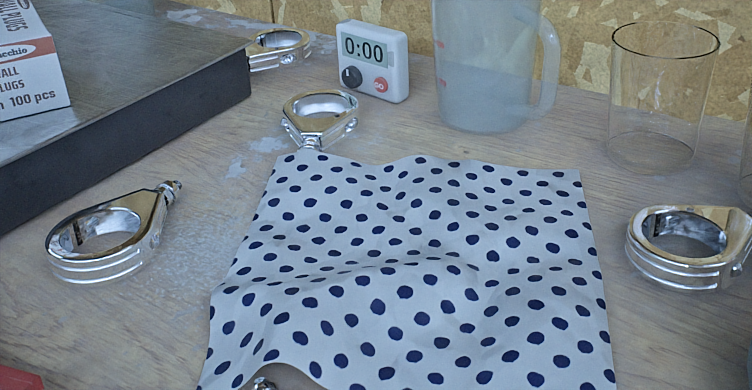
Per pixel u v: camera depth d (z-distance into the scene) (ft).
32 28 1.933
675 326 1.487
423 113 2.298
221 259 1.705
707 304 1.539
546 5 2.379
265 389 1.295
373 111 2.321
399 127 2.225
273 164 2.063
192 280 1.647
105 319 1.560
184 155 2.125
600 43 2.334
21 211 1.828
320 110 2.320
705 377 1.379
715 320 1.500
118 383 1.411
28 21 1.978
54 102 1.952
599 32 2.322
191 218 1.855
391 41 2.257
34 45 1.878
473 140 2.142
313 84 2.507
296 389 1.377
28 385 1.272
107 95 2.024
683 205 1.715
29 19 1.991
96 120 1.921
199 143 2.182
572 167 2.000
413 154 2.085
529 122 2.225
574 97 2.358
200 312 1.563
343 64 2.422
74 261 1.613
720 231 1.640
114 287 1.644
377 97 2.386
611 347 1.442
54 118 1.917
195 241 1.773
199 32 2.411
